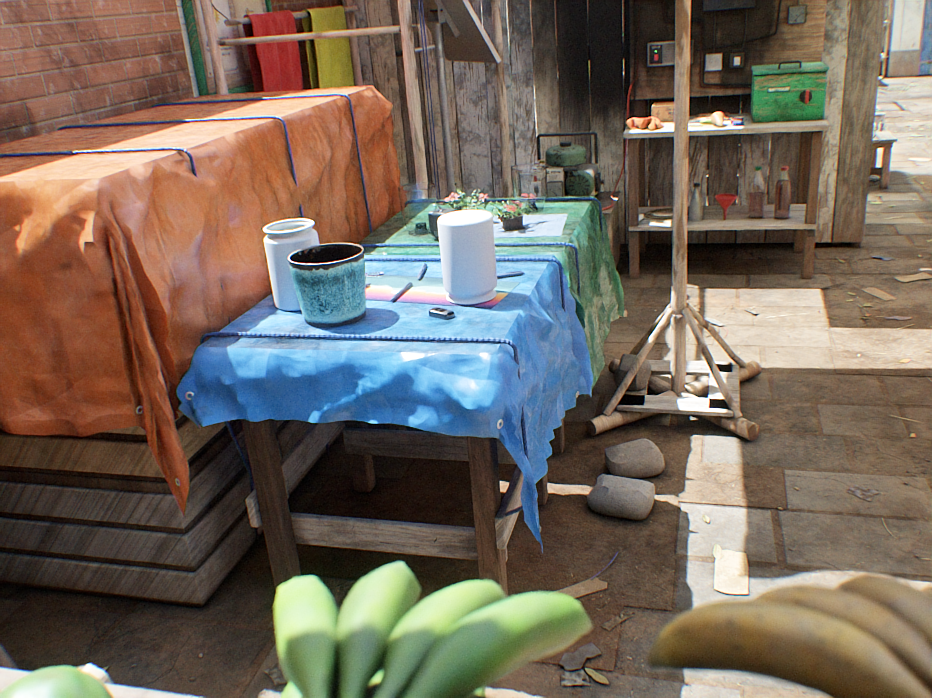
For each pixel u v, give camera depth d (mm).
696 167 5096
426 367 1964
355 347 2043
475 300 2250
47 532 2510
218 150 2423
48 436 2373
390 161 3656
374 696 496
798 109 4432
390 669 509
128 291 2027
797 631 419
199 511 2433
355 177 3332
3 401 2220
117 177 2034
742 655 438
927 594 446
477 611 566
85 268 2019
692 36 4761
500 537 2170
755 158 4992
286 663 524
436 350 1987
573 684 2097
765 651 427
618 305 3634
